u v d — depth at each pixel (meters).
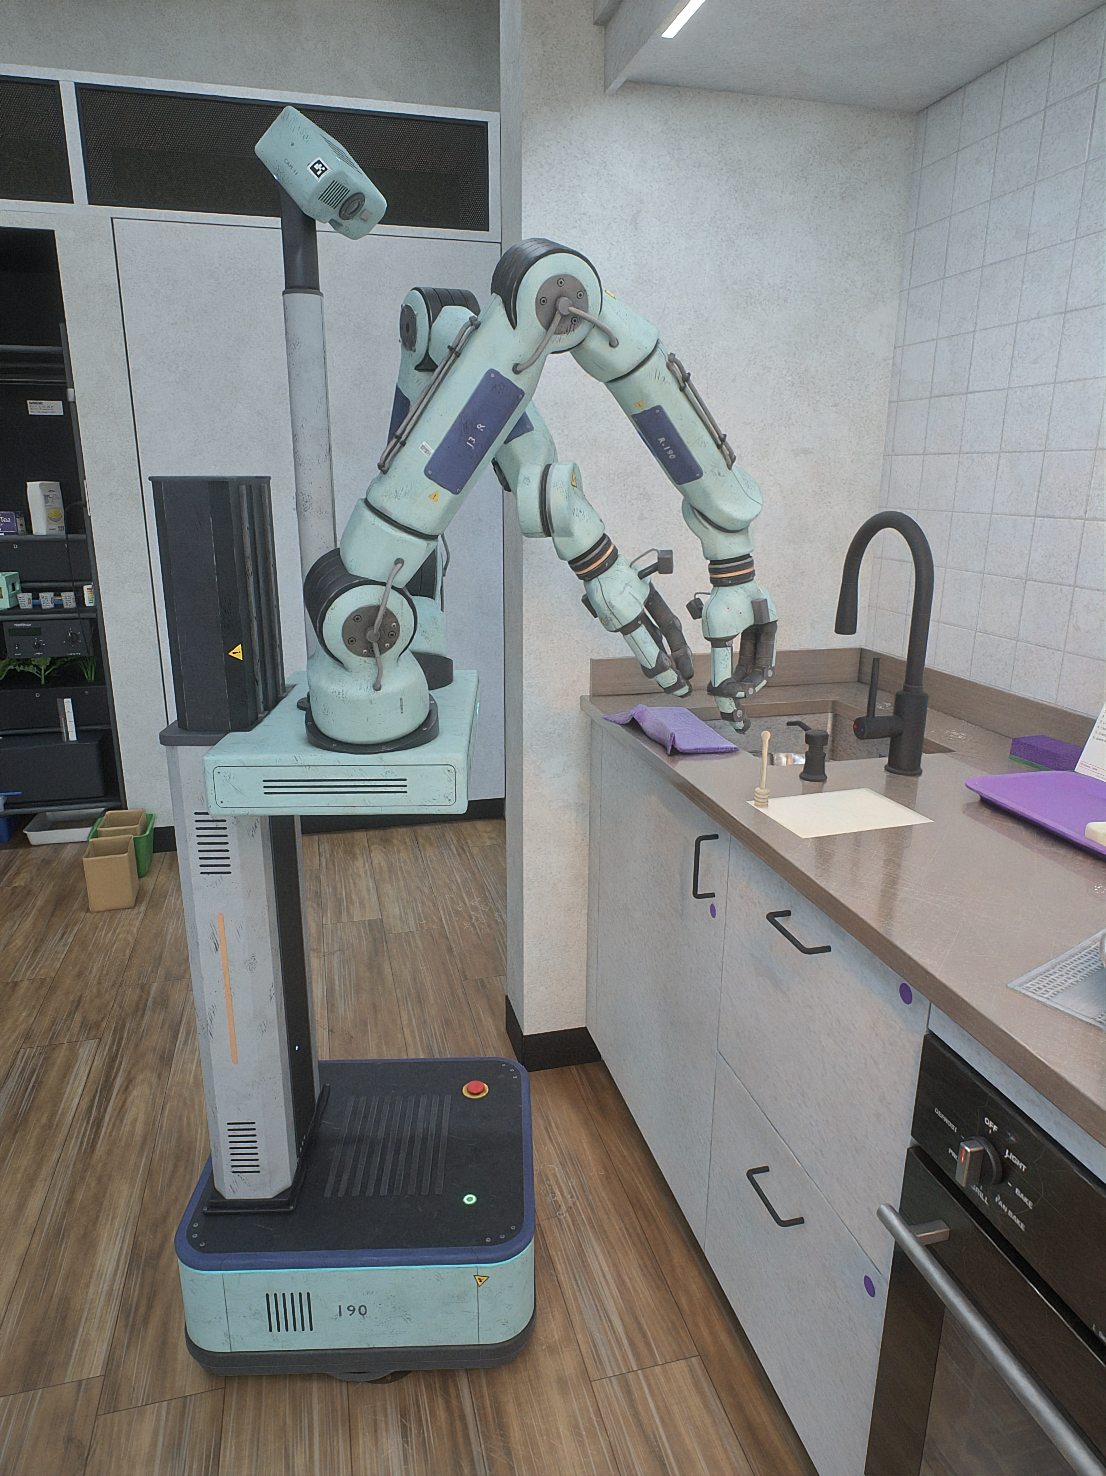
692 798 1.412
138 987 2.540
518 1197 1.460
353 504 3.288
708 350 1.842
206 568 1.183
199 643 1.209
